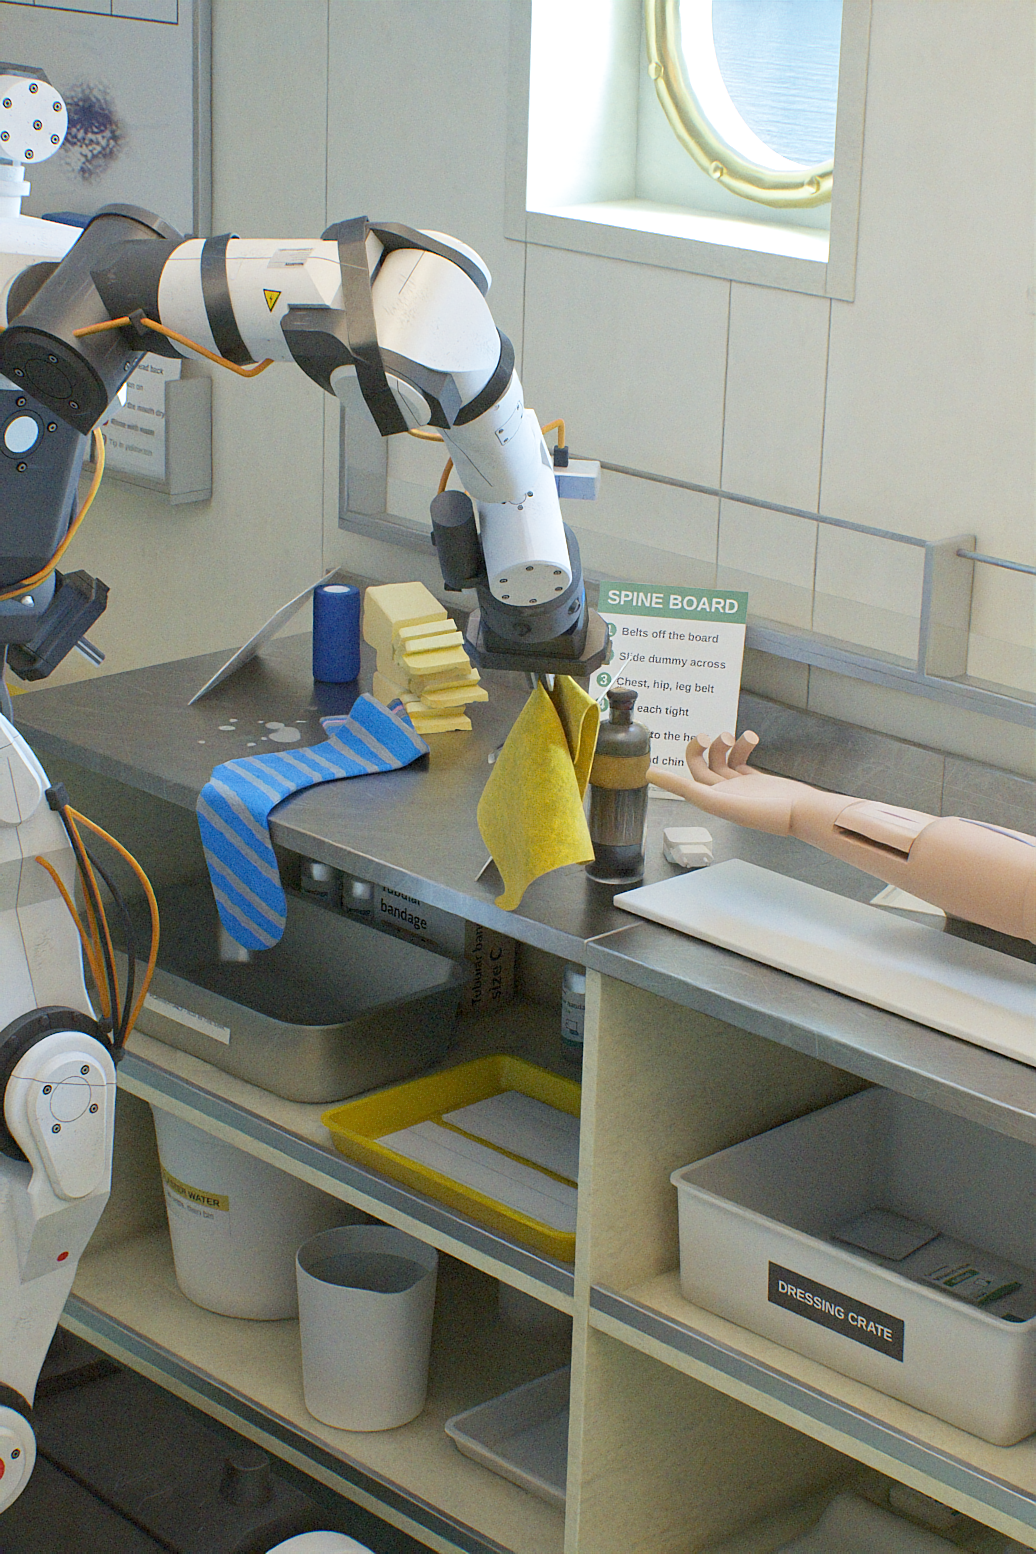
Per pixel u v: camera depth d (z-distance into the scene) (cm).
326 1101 323.9
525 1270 289.2
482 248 337.5
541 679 272.5
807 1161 295.8
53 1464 305.1
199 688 341.4
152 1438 306.3
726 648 310.6
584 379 330.3
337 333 225.2
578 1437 288.1
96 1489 299.7
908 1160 301.5
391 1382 322.7
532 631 259.0
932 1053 251.4
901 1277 264.7
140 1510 295.2
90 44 376.8
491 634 264.1
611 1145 280.6
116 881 350.7
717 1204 278.8
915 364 298.3
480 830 284.5
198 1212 343.5
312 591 344.9
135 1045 337.2
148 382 378.6
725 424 317.3
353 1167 305.0
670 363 321.0
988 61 285.4
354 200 350.7
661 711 311.1
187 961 356.3
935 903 258.7
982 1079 246.7
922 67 290.8
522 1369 338.5
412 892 288.4
